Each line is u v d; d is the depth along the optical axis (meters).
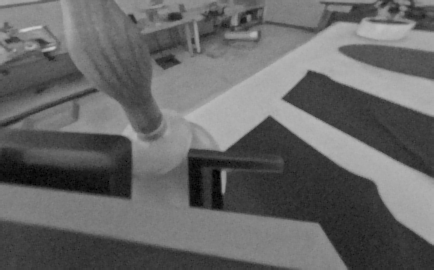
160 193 0.075
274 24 2.918
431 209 0.183
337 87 0.359
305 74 0.428
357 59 0.466
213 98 0.389
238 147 0.271
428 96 0.326
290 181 0.220
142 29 1.463
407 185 0.204
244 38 1.975
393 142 0.248
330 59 0.490
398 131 0.266
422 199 0.191
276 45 2.121
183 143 0.081
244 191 0.215
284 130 0.290
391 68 0.411
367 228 0.162
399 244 0.146
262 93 0.386
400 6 0.504
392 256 0.139
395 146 0.244
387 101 0.324
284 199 0.203
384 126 0.265
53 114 1.336
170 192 0.077
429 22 1.382
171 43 2.323
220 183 0.056
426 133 0.258
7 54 0.873
